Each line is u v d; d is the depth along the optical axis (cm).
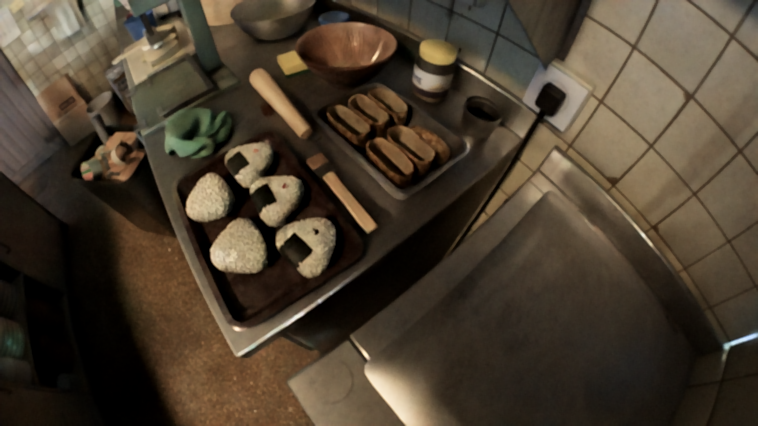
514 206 41.2
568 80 31.4
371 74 47.3
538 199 41.7
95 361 97.4
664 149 24.9
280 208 36.8
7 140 135.2
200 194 38.4
